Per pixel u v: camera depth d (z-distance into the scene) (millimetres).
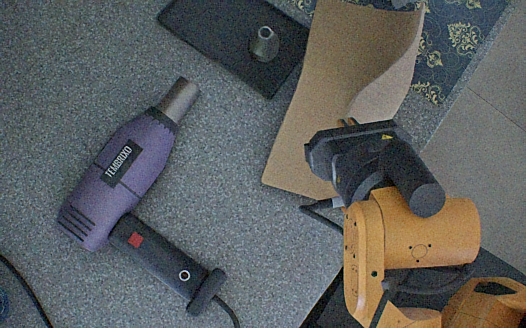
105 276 961
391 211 683
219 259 969
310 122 952
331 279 969
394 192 713
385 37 988
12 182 978
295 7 1028
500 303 1149
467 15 1034
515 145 1943
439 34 1027
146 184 931
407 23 973
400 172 687
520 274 1717
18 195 975
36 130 990
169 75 1007
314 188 979
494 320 1144
